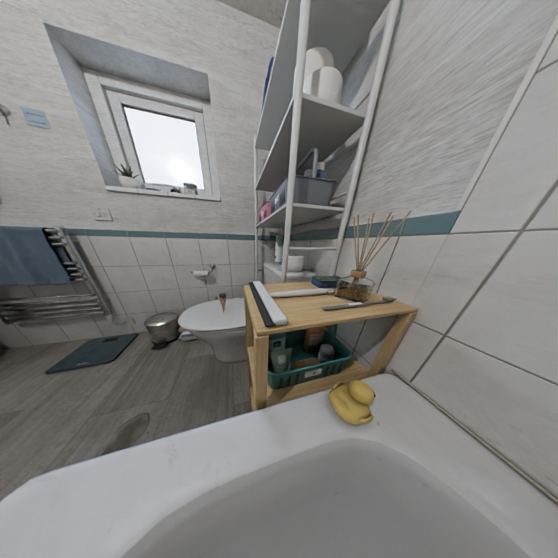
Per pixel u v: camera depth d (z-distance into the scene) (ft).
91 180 2.405
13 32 1.736
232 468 0.654
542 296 0.583
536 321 0.599
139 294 3.328
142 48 2.012
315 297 1.123
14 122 1.991
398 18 0.990
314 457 0.730
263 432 0.780
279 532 0.784
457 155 0.785
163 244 3.039
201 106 2.687
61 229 2.383
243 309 2.695
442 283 0.862
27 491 0.583
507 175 0.636
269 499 0.702
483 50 0.683
